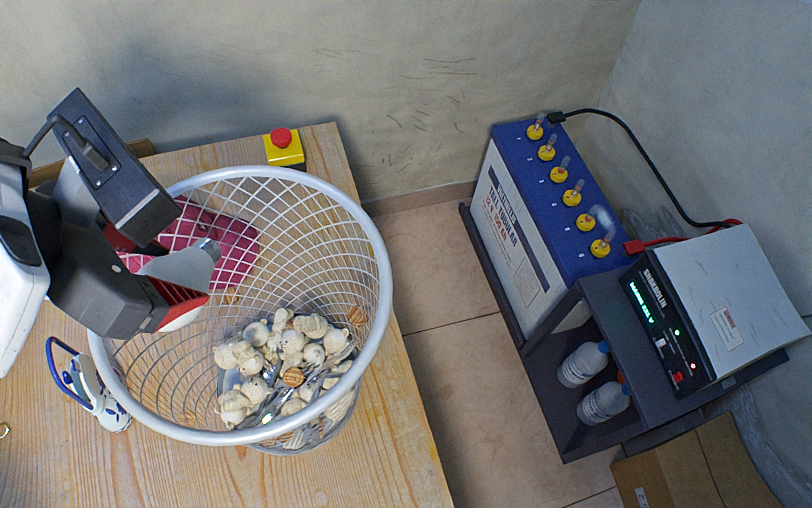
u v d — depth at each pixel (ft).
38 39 2.871
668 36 3.832
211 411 2.404
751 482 3.503
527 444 4.586
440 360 4.972
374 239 1.600
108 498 2.149
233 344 2.251
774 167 3.081
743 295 2.875
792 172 2.943
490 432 4.633
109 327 0.877
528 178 4.153
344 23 3.583
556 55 4.413
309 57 3.756
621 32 4.330
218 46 3.456
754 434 3.668
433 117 4.692
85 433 2.304
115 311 0.872
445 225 5.807
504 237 4.748
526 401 4.790
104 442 2.292
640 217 4.882
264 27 3.433
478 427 4.653
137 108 3.695
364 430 2.383
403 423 2.405
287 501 2.211
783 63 2.849
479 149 5.312
